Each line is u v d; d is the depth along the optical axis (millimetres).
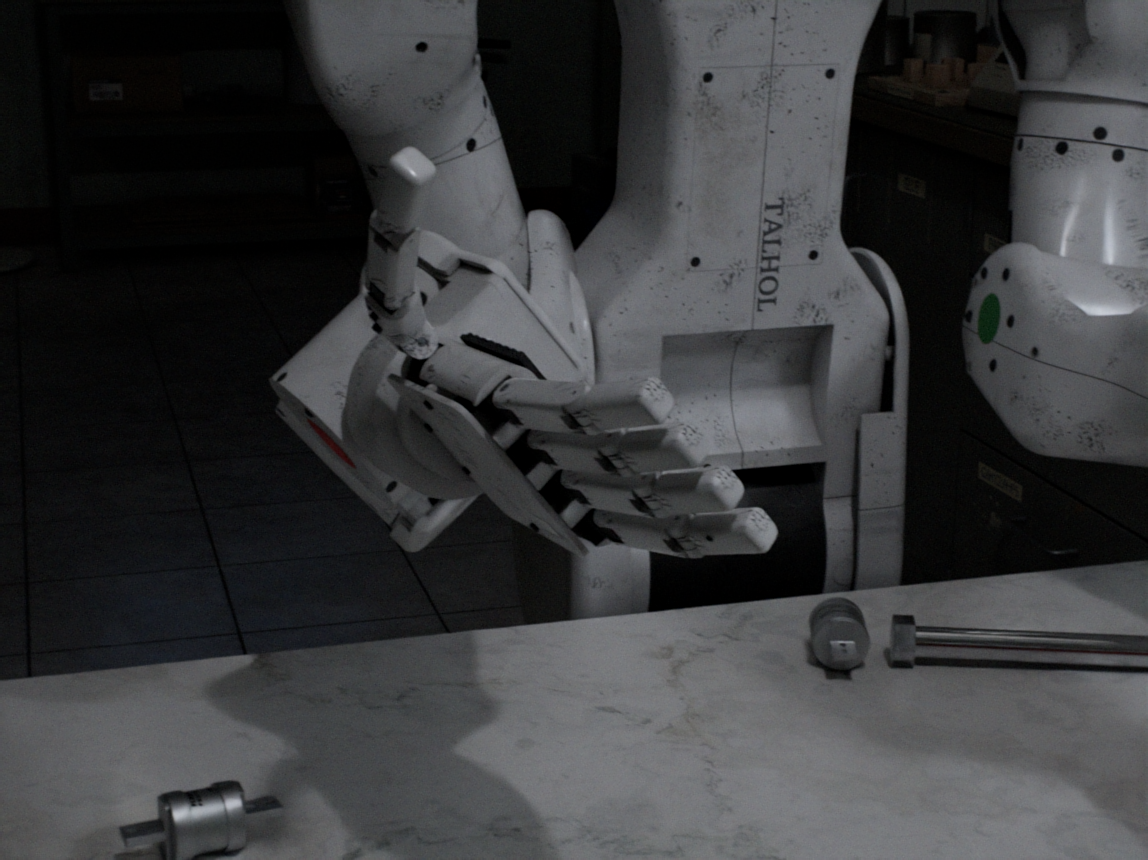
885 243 2880
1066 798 887
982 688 1003
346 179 5736
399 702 984
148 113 5606
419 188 632
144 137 5953
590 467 670
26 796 885
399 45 1063
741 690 999
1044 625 1085
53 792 889
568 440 672
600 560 1186
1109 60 1146
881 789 894
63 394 4310
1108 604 1116
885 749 934
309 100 5824
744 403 1228
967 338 1199
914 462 2837
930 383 2768
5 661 2891
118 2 5378
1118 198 1167
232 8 5475
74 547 3364
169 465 3815
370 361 796
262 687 1001
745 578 1230
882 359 1218
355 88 1073
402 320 712
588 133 6316
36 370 4508
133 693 993
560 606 1221
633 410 624
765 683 1008
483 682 1008
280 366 4552
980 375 1171
